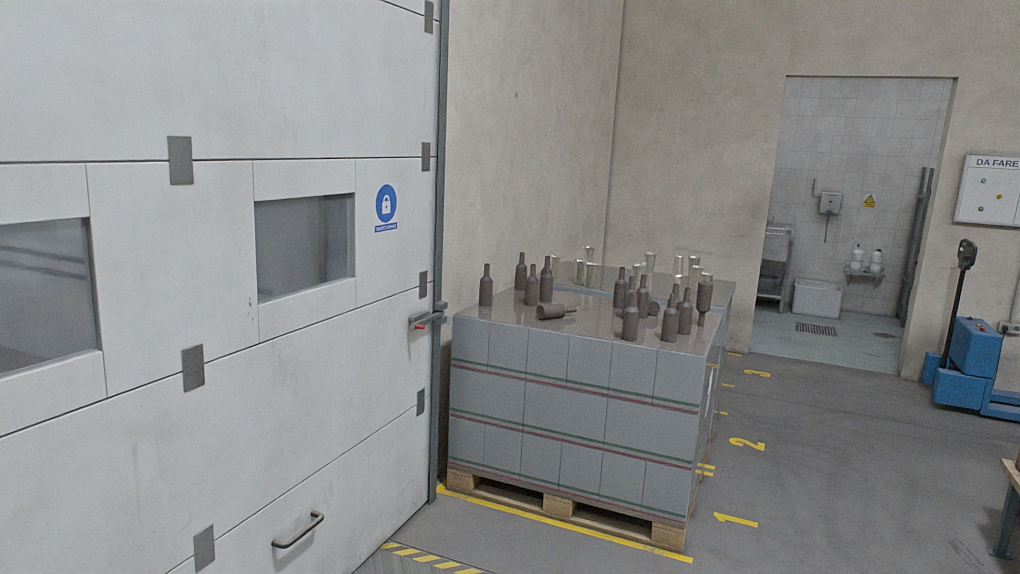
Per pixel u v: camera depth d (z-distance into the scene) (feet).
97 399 5.091
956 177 16.539
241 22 5.901
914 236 23.935
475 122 11.082
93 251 4.911
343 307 7.884
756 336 21.235
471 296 11.856
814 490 11.723
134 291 5.264
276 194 6.593
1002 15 15.584
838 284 24.963
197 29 5.485
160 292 5.489
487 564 9.242
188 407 5.920
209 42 5.612
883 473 12.482
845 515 10.962
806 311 24.322
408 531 9.915
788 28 17.364
